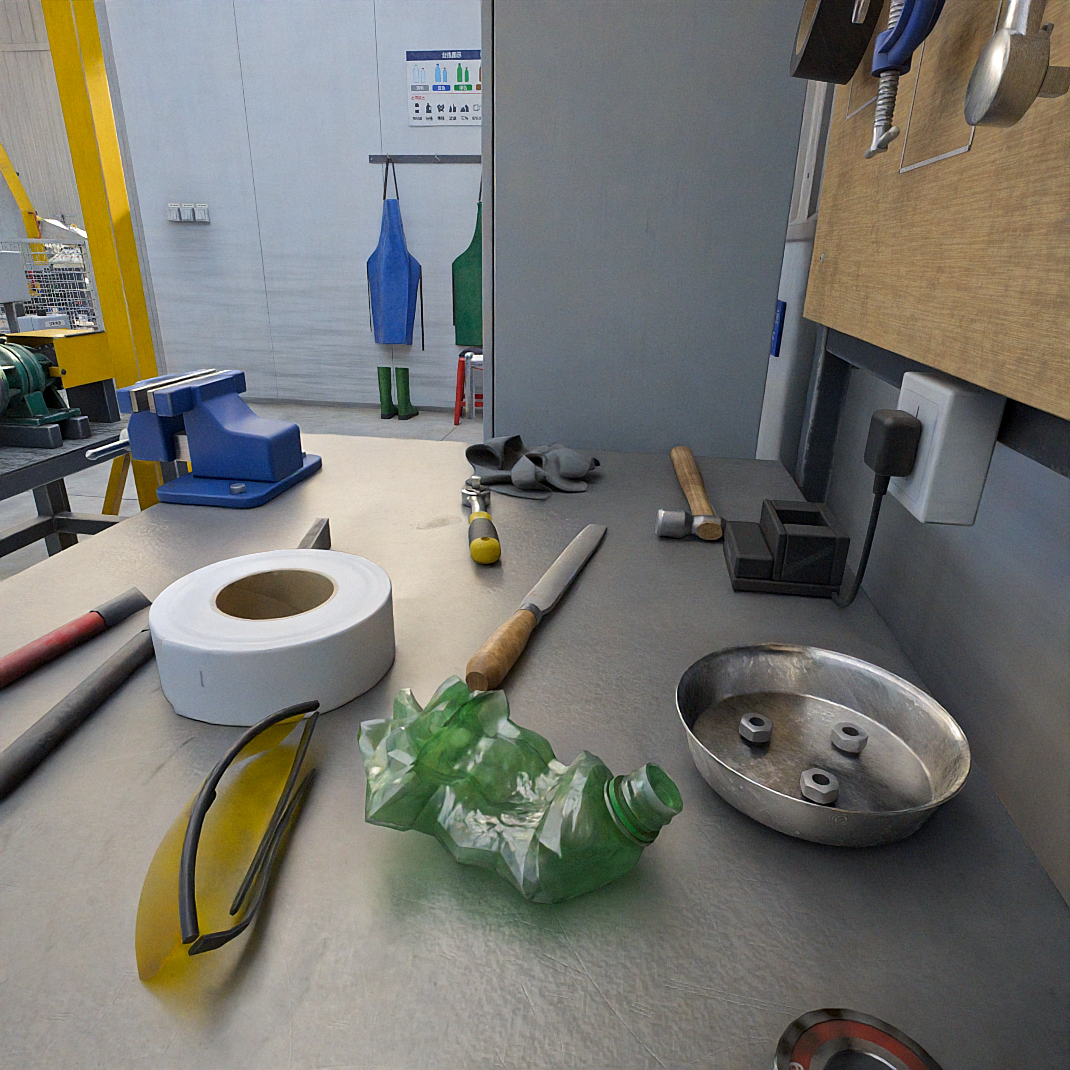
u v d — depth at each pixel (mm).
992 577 707
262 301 5252
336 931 304
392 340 5060
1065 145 321
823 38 584
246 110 4793
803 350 1611
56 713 414
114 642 522
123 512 3198
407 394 5019
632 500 849
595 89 986
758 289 1047
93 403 2132
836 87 1537
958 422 423
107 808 368
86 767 396
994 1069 257
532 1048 261
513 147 1028
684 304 1070
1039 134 343
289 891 322
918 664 866
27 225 6021
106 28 4740
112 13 4703
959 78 440
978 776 404
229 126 4846
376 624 465
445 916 312
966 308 407
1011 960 297
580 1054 259
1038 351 330
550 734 431
